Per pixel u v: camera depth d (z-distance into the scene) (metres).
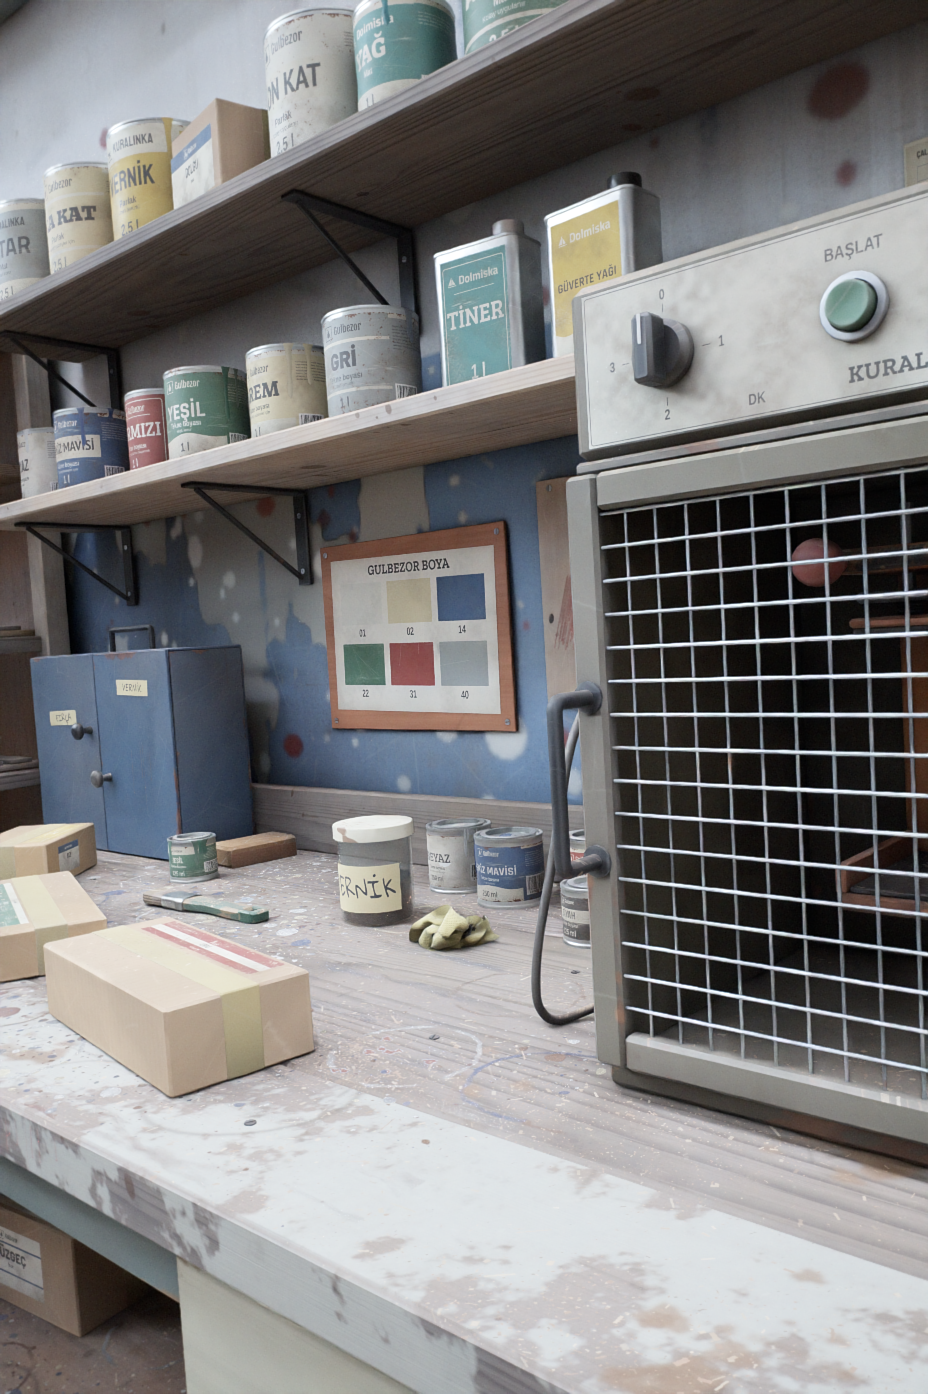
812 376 0.568
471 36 1.092
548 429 1.219
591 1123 0.645
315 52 1.227
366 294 1.468
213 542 1.736
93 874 1.481
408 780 1.494
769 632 0.853
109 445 1.640
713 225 1.132
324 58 1.227
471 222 1.340
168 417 1.455
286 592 1.629
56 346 1.826
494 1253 0.516
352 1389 0.527
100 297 1.592
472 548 1.373
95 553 1.969
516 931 1.070
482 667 1.379
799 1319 0.454
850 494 0.858
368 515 1.501
